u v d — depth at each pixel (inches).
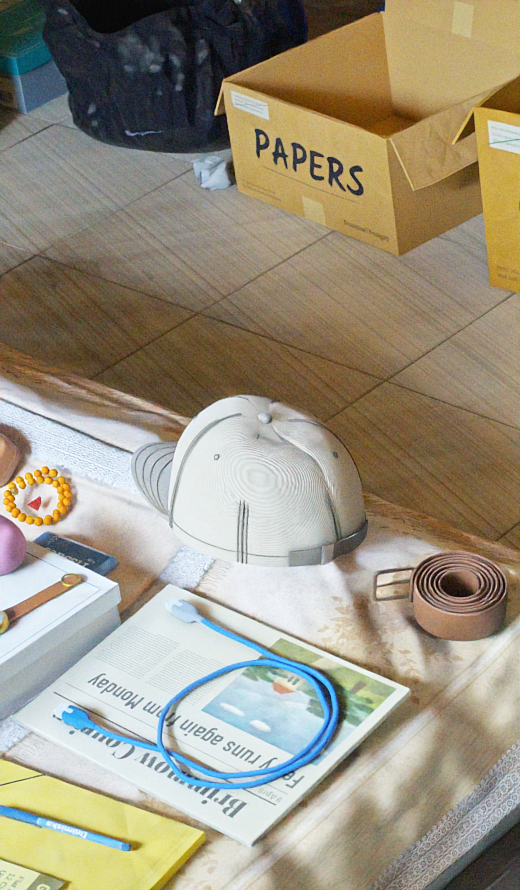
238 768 74.37
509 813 77.04
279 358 137.13
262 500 81.25
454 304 139.97
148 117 161.43
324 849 72.06
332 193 148.57
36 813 74.00
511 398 129.85
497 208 137.47
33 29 176.77
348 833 72.68
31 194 161.83
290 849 71.61
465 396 130.71
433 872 75.44
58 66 165.45
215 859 71.55
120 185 161.06
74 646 80.73
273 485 81.38
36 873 71.15
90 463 90.21
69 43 162.07
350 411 130.91
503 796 77.09
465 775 76.04
